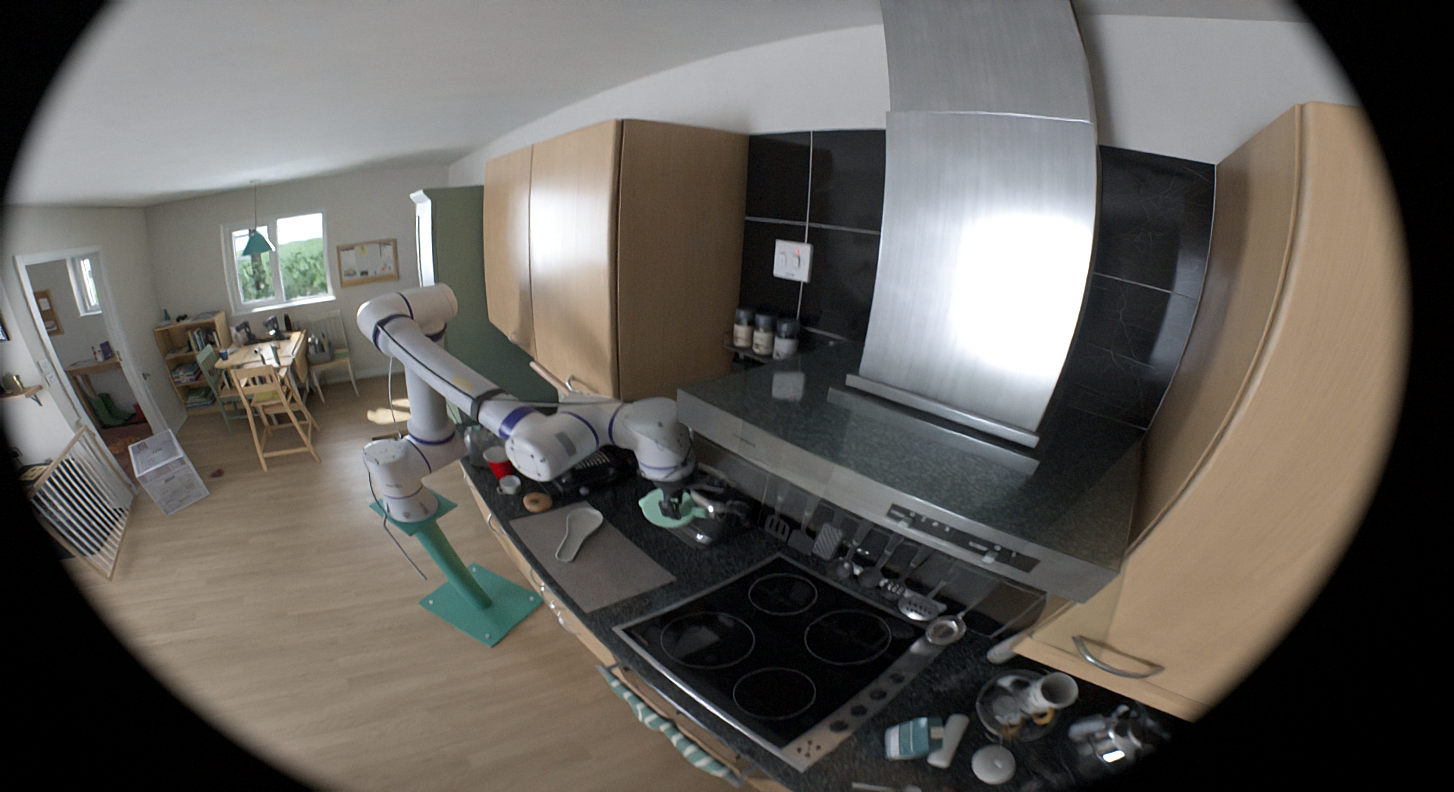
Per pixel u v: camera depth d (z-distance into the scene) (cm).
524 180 110.1
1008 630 53.4
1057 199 32.5
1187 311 34.5
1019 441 38.5
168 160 78.8
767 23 68.0
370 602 114.3
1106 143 39.5
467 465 134.2
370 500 192.3
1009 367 40.1
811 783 25.9
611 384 90.8
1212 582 12.9
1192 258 32.7
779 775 28.5
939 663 52.8
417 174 345.2
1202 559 14.6
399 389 350.1
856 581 87.9
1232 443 15.2
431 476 232.7
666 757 63.1
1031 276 36.8
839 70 71.0
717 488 79.4
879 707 43.0
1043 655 24.5
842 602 79.9
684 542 106.7
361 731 45.0
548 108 156.2
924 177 43.7
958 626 60.4
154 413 152.1
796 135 82.5
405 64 73.9
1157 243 37.0
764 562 98.1
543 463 62.2
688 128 82.4
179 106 43.7
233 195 222.9
